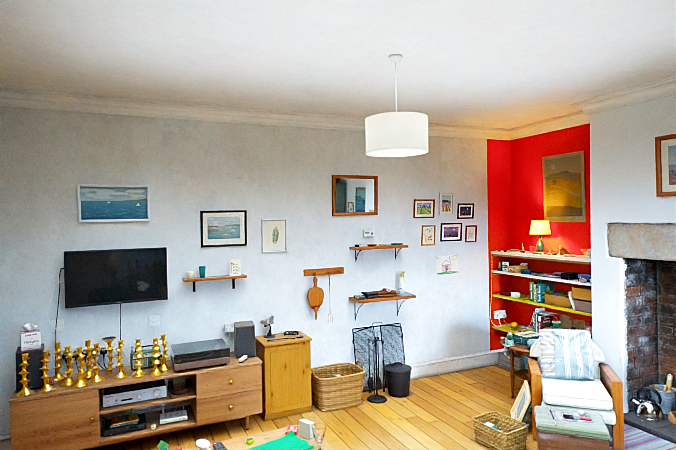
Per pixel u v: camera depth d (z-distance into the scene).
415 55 2.893
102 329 3.823
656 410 3.875
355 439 3.683
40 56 2.823
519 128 5.296
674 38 2.742
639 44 2.818
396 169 4.930
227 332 4.194
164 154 4.001
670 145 3.607
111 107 3.806
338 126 4.623
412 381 4.946
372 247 4.652
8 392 3.577
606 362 4.144
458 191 5.259
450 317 5.226
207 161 4.145
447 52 2.854
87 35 2.513
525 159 5.352
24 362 3.258
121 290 3.790
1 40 2.579
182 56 2.840
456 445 3.564
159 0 2.126
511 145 5.539
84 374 3.583
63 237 3.708
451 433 3.759
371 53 2.841
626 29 2.583
